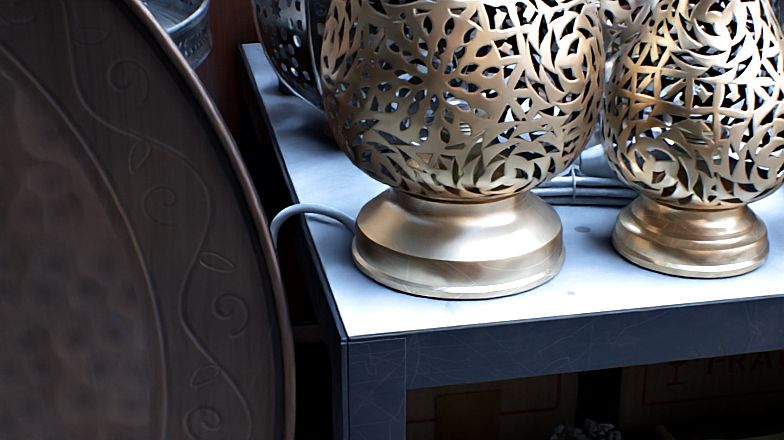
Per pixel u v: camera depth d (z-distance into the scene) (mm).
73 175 616
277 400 635
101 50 592
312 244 652
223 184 607
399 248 599
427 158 646
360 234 621
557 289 606
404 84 545
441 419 925
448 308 587
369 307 588
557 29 548
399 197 614
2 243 621
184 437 650
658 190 601
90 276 629
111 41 589
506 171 561
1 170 612
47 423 645
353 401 571
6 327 631
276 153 778
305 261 666
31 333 633
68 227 622
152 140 606
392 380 571
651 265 623
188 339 636
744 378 964
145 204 618
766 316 600
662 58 588
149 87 596
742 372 962
